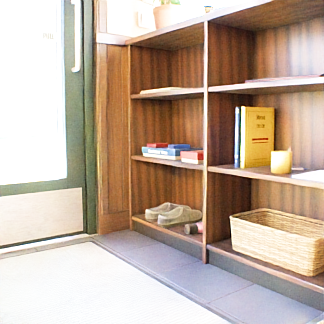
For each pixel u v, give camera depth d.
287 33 1.483
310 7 1.243
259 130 1.499
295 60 1.464
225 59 1.530
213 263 1.555
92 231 1.982
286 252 1.338
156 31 1.709
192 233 1.691
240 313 1.162
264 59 1.587
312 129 1.429
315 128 1.419
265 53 1.580
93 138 1.937
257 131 1.493
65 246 1.788
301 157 1.479
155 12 1.852
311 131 1.434
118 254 1.692
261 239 1.354
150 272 1.491
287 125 1.521
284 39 1.497
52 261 1.584
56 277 1.420
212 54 1.484
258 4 1.235
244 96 1.618
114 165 2.005
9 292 1.284
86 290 1.313
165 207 2.017
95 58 1.874
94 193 1.970
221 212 1.597
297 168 1.402
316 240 1.181
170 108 2.121
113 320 1.113
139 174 2.036
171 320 1.114
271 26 1.524
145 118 2.026
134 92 1.969
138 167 2.028
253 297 1.269
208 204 1.546
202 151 1.684
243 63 1.596
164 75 2.074
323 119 1.388
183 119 2.054
